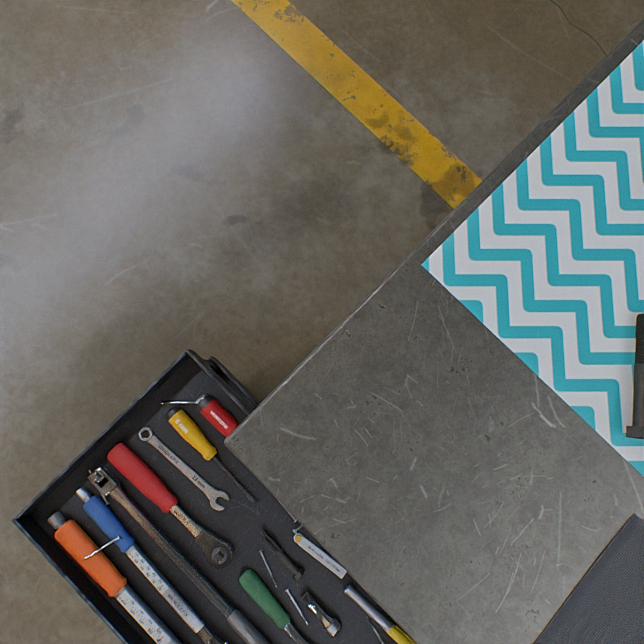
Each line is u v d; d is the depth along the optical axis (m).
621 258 0.390
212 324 1.226
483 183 0.398
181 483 0.876
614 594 0.360
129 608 0.828
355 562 0.363
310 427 0.374
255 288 1.238
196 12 1.324
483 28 1.327
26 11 1.320
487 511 0.368
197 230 1.254
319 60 1.311
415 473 0.371
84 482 0.875
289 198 1.266
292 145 1.283
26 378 1.206
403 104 1.300
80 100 1.292
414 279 0.388
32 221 1.252
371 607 0.842
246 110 1.293
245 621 0.834
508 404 0.377
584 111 0.405
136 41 1.313
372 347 0.381
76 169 1.270
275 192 1.268
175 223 1.256
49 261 1.241
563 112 0.406
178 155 1.277
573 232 0.393
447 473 0.371
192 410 0.891
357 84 1.304
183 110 1.291
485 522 0.367
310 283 1.241
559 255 0.390
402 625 0.358
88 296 1.231
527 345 0.382
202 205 1.262
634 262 0.390
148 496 0.856
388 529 0.366
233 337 1.223
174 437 0.885
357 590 0.858
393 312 0.385
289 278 1.242
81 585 0.829
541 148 0.401
